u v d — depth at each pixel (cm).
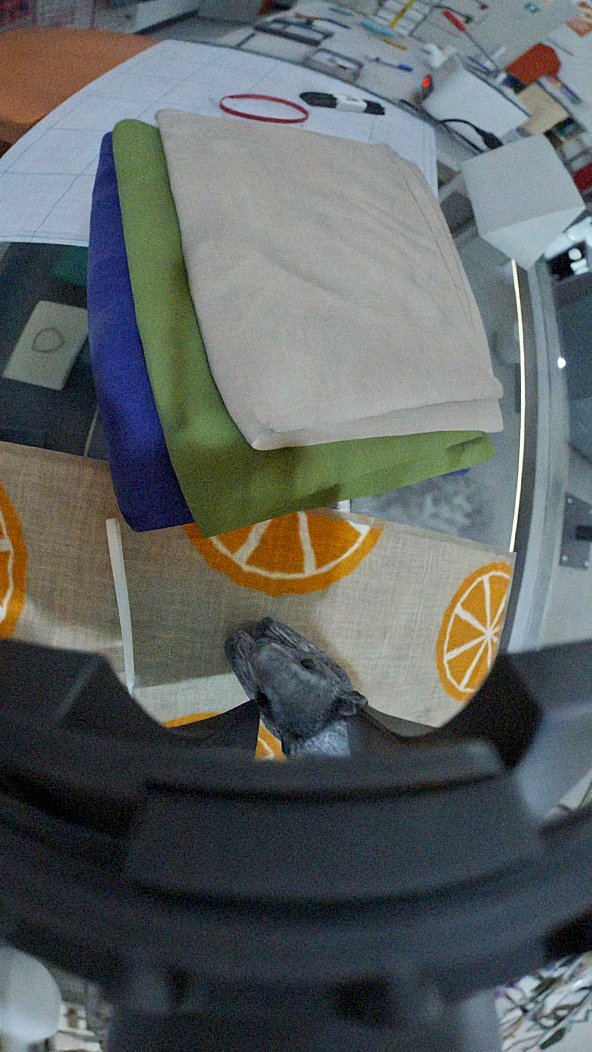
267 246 12.4
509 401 159.5
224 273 11.0
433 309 17.0
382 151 16.4
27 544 12.5
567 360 129.2
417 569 19.7
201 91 12.3
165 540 14.8
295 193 13.4
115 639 14.1
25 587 12.5
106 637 13.9
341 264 14.5
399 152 18.9
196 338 12.1
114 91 9.6
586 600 200.5
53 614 13.0
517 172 17.5
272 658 10.8
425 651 20.3
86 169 11.0
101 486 13.6
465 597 21.3
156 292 11.2
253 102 13.9
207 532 12.9
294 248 13.5
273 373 11.7
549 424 26.1
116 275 11.4
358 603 18.3
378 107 16.9
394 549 19.0
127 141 9.5
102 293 11.4
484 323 153.0
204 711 15.6
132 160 9.8
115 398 11.9
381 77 25.3
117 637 14.1
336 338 14.2
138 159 10.0
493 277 157.9
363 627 18.5
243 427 12.0
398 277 15.8
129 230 10.4
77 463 13.2
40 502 12.7
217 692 15.8
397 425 15.9
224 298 11.1
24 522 12.4
